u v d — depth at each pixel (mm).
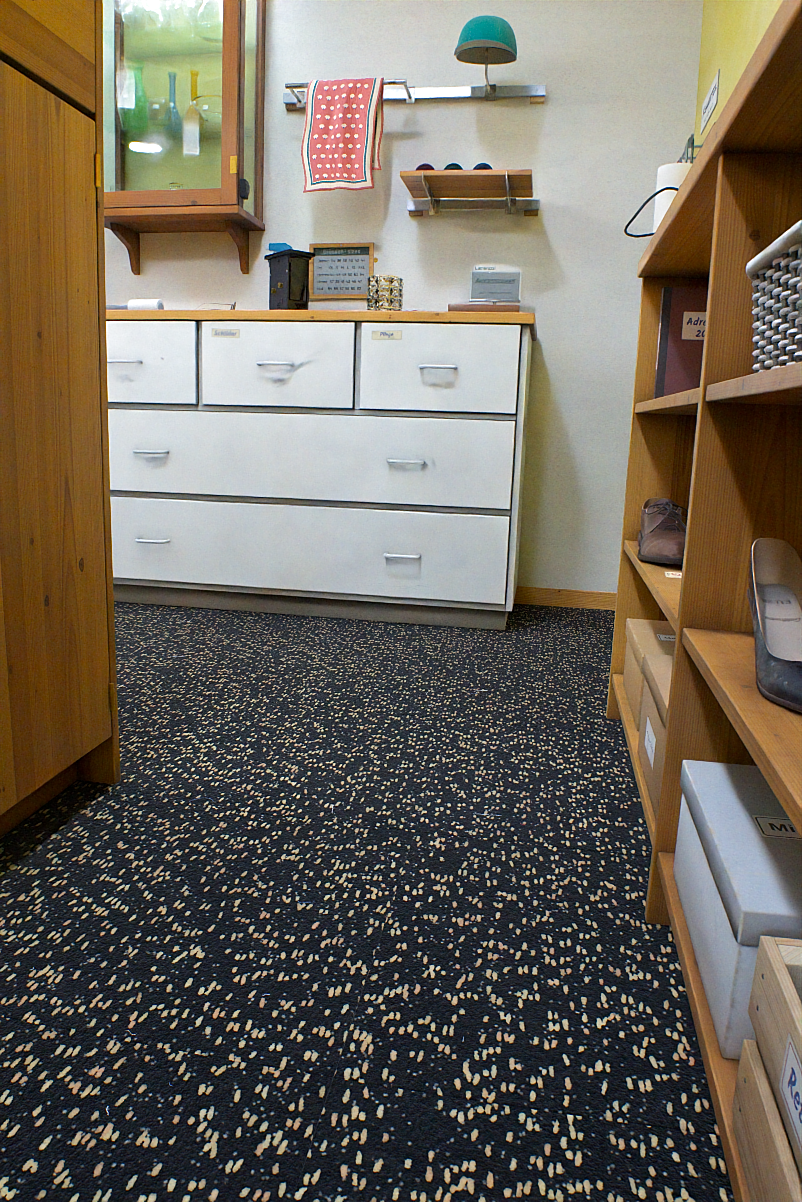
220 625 2439
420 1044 814
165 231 2825
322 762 1491
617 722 1743
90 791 1340
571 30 2510
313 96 2496
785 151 839
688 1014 865
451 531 2399
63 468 1158
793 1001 501
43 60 1031
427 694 1885
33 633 1114
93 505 1244
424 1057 796
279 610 2607
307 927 1001
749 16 1789
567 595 2840
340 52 2639
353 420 2387
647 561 1399
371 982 905
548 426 2752
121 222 2700
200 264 2850
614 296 2639
